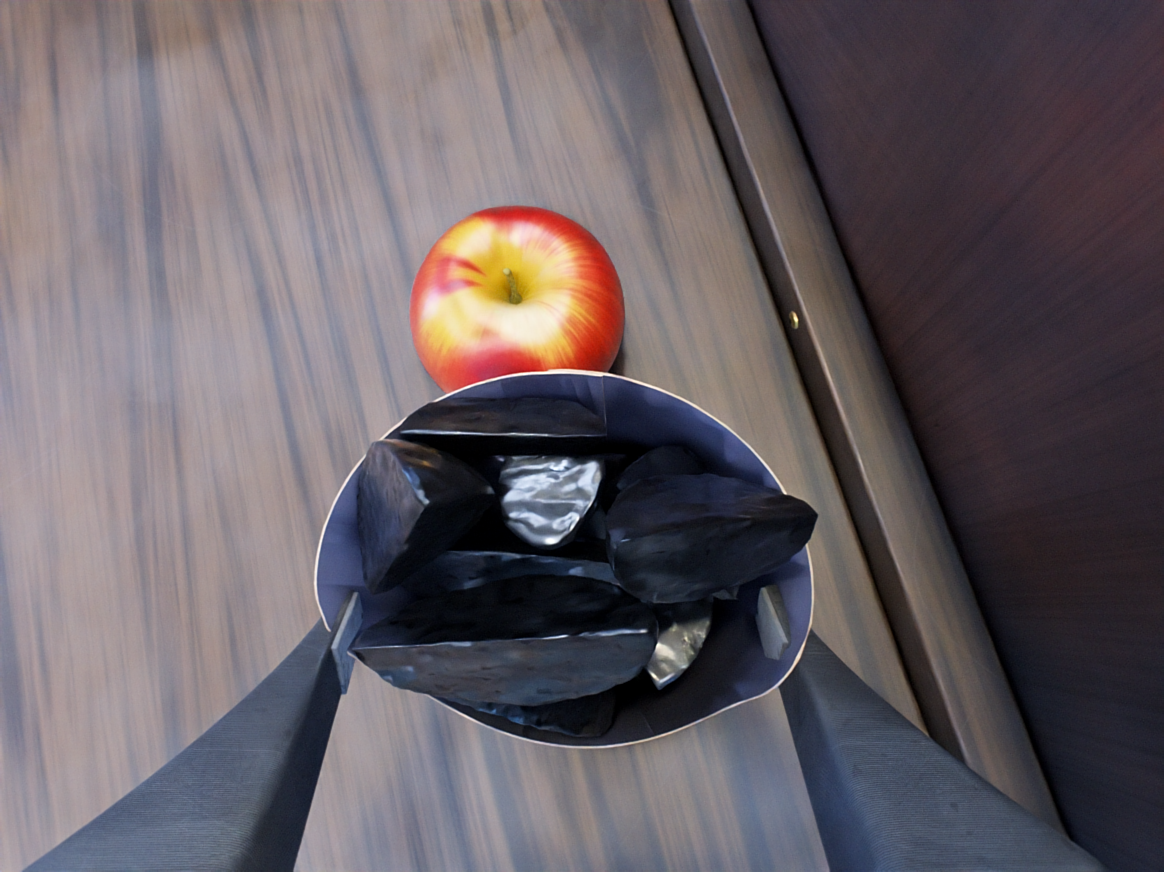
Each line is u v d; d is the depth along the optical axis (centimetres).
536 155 32.8
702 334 30.4
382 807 27.2
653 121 32.7
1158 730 18.4
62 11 36.2
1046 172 16.9
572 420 15.2
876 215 25.6
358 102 34.0
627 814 26.6
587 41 33.9
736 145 30.4
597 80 33.4
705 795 26.6
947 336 23.2
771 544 14.3
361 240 32.4
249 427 30.8
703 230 31.4
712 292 30.8
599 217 31.9
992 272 20.0
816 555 28.2
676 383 30.0
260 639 28.9
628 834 26.5
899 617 26.7
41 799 28.1
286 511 29.9
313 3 35.3
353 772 27.6
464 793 27.2
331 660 15.0
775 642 15.7
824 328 27.9
